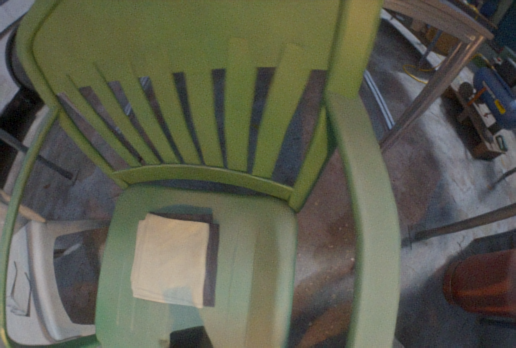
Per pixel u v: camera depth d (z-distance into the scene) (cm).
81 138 25.3
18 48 9.6
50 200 84.5
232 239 34.3
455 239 70.4
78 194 85.9
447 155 91.4
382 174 14.4
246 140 27.2
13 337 18.2
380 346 9.6
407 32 173.7
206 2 12.8
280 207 36.4
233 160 31.6
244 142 27.6
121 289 29.8
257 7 12.7
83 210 82.0
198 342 24.1
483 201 77.4
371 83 84.6
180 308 29.1
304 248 74.5
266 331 27.4
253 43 15.8
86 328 33.4
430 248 70.3
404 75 123.8
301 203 35.3
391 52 140.0
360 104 16.5
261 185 35.5
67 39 13.0
